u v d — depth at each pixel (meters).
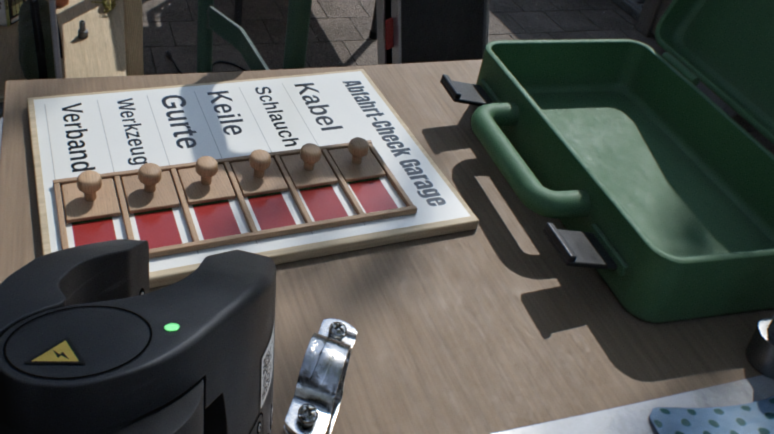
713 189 0.598
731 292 0.476
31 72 1.734
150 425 0.183
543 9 2.892
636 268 0.469
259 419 0.244
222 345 0.210
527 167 0.531
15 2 1.974
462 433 0.399
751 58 0.624
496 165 0.553
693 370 0.453
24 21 1.789
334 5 2.715
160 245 0.473
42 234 0.470
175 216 0.496
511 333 0.460
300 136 0.587
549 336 0.461
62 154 0.535
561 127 0.647
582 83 0.703
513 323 0.466
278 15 2.598
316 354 0.367
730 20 0.650
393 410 0.406
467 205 0.542
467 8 1.812
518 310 0.476
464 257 0.509
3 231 0.480
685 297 0.467
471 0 1.819
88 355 0.186
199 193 0.512
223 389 0.214
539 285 0.496
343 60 2.394
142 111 0.589
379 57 1.656
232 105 0.611
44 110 0.575
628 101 0.697
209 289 0.225
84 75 1.830
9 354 0.186
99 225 0.481
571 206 0.508
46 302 0.213
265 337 0.243
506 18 2.788
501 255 0.516
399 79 0.695
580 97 0.693
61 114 0.574
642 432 0.412
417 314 0.463
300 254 0.485
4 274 0.452
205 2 1.110
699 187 0.598
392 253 0.504
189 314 0.208
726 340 0.476
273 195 0.525
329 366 0.364
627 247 0.477
